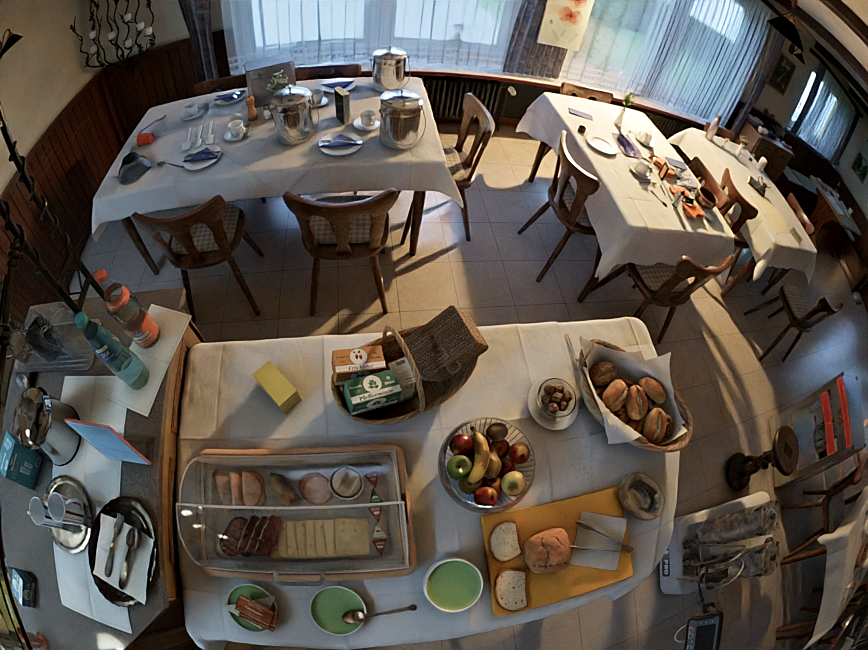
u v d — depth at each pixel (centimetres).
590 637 136.2
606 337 133.4
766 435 195.7
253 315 210.2
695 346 227.2
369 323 214.3
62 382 89.1
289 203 149.2
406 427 111.6
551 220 269.7
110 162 248.4
